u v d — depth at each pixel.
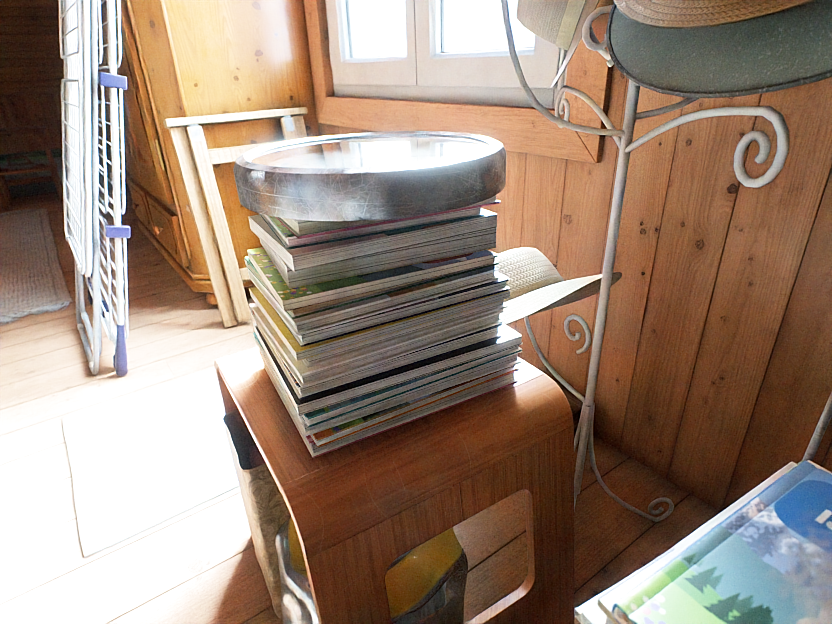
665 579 0.309
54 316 1.955
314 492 0.505
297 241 0.476
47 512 1.077
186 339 1.747
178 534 1.012
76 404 1.426
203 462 1.189
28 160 3.593
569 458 0.661
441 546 0.965
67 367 1.608
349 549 0.510
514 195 1.225
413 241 0.515
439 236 0.528
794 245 0.780
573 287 0.805
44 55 3.994
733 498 0.982
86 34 1.225
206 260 1.738
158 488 1.120
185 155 1.658
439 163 0.428
